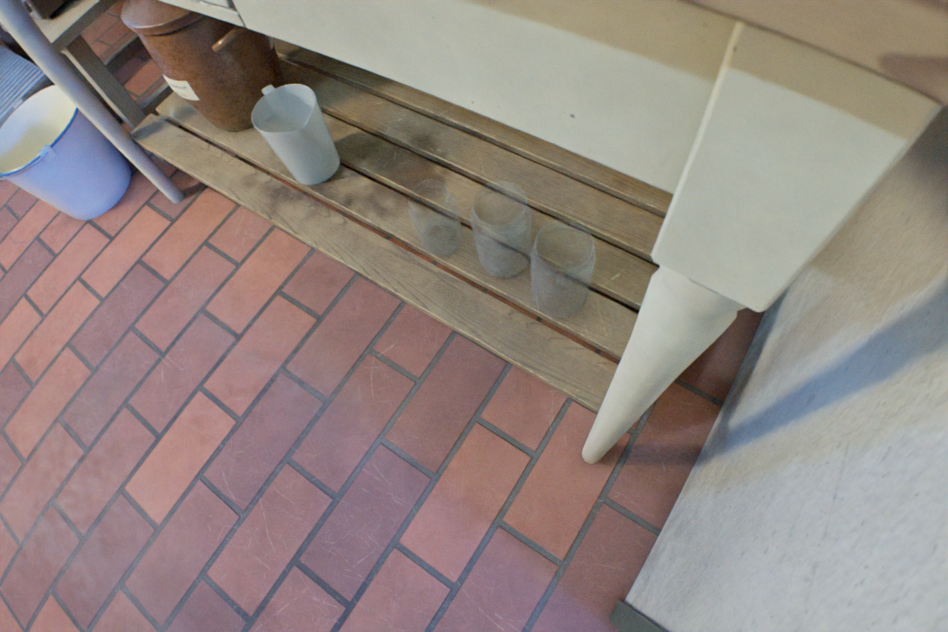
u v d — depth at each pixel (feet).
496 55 0.714
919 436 0.876
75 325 3.573
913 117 0.387
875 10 0.268
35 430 3.235
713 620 1.345
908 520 0.777
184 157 3.221
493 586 2.600
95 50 5.182
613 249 2.598
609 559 2.599
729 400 2.770
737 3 0.321
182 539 2.842
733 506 1.749
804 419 1.534
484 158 2.938
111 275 3.733
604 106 0.679
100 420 3.220
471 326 2.495
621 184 2.765
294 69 3.473
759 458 1.761
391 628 2.555
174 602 2.689
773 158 0.517
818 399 1.504
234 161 3.146
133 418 3.203
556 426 2.921
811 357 1.777
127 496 2.980
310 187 2.980
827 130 0.452
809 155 0.486
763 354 2.550
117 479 3.033
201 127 3.328
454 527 2.745
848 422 1.218
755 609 1.148
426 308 2.562
